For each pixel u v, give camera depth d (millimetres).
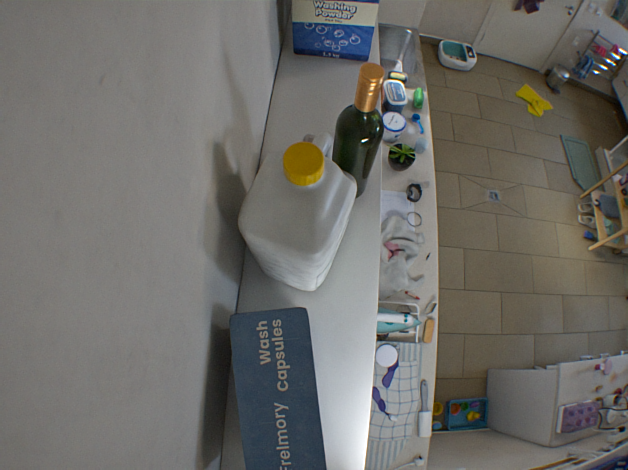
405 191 1503
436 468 1193
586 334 2141
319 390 570
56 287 152
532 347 2132
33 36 102
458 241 2380
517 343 2145
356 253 646
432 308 1277
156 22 214
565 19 2209
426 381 1255
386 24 1865
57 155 144
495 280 2290
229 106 447
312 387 434
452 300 2249
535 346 2133
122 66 187
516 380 1717
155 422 278
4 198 110
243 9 431
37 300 137
